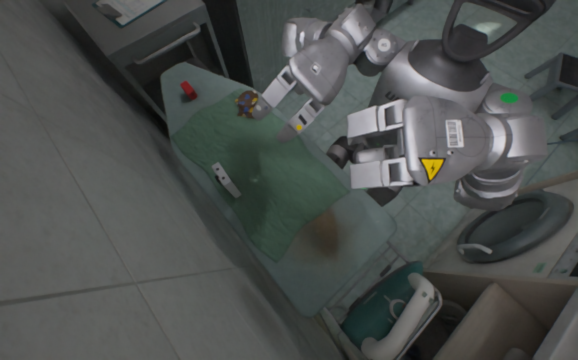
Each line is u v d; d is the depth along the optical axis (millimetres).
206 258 410
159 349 165
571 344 462
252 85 1417
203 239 485
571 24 2068
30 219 150
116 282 176
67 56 640
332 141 1658
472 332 743
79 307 135
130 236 242
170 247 310
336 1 1361
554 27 2056
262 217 598
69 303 132
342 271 551
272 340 398
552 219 790
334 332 1239
